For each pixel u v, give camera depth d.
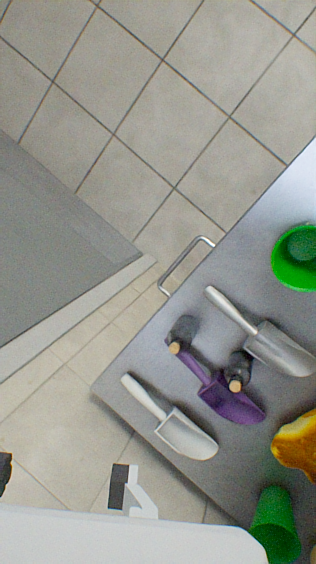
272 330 0.634
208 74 1.424
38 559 0.166
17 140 1.691
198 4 1.373
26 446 0.709
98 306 1.138
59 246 1.281
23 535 0.176
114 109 1.546
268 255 0.643
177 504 0.822
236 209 1.518
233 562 0.174
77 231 1.433
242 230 0.643
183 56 1.431
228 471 0.771
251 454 0.747
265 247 0.641
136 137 1.551
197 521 0.821
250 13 1.339
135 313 1.264
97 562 0.168
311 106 1.362
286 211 0.618
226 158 1.480
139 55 1.470
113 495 0.227
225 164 1.487
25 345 0.860
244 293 0.670
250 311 0.675
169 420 0.772
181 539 0.183
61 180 1.684
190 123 1.483
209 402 0.714
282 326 0.667
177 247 1.620
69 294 1.123
